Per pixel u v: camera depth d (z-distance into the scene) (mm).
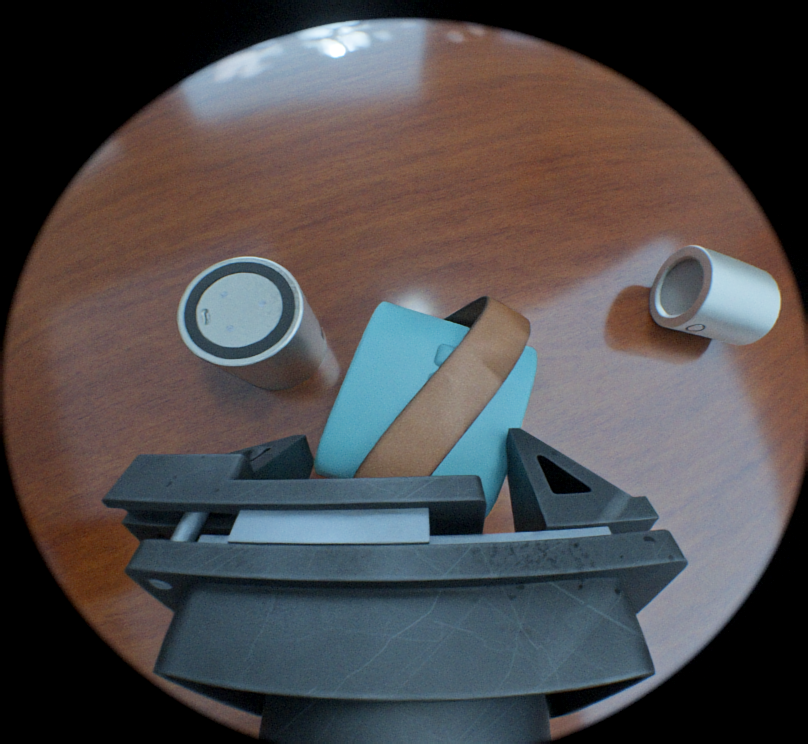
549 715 78
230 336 156
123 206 234
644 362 232
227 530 78
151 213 234
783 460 225
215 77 268
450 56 286
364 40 286
